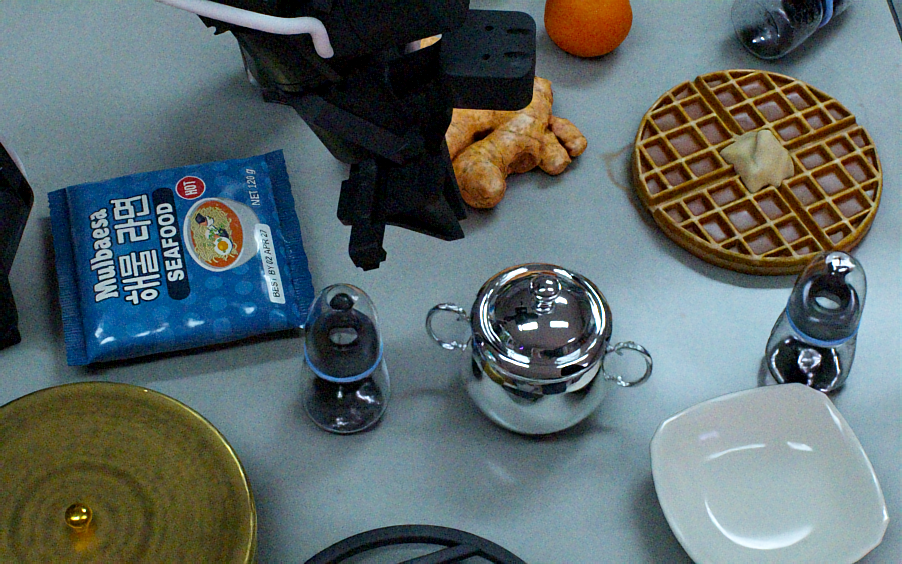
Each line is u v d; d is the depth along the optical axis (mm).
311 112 893
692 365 1147
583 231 1210
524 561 1041
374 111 905
